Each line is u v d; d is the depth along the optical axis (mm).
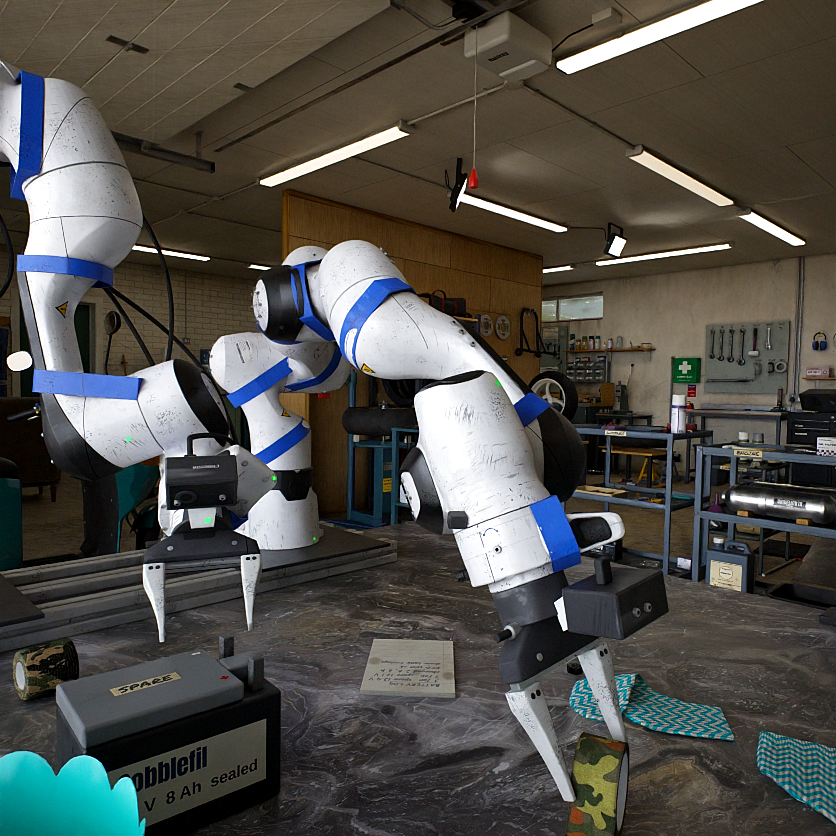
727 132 3756
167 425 704
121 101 3082
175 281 8555
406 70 3088
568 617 473
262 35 2478
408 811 525
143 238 6785
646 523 5254
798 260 7115
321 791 549
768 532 4051
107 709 469
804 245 6581
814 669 809
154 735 472
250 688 535
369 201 5285
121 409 693
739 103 3378
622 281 8611
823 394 992
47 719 658
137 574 1031
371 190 4988
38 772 376
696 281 7925
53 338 697
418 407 565
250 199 5286
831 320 6927
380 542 1234
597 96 3325
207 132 3891
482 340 731
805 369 7110
